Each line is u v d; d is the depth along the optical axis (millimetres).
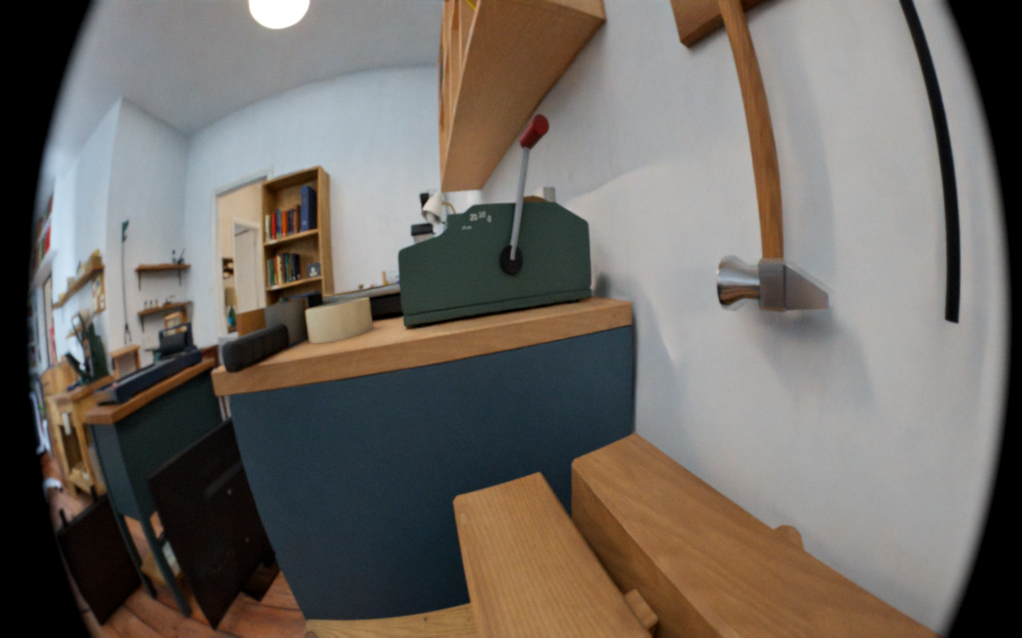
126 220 656
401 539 332
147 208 942
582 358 394
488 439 360
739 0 152
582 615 120
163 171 1111
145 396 420
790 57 134
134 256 816
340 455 298
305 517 284
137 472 297
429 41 2130
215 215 1787
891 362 83
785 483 187
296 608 693
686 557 135
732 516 148
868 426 102
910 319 63
